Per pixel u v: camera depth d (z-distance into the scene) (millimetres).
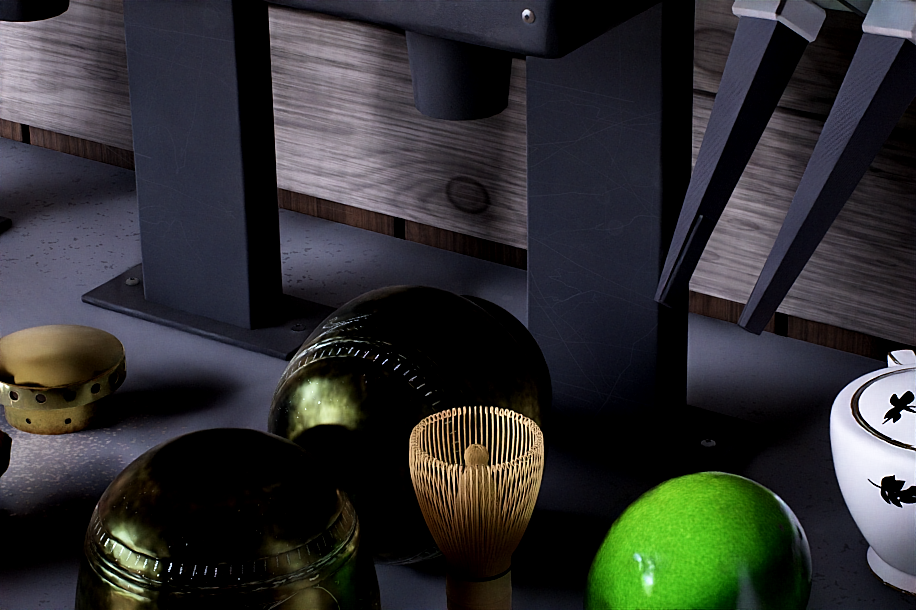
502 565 1153
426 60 1164
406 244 1598
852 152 833
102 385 1374
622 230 1312
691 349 1461
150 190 1486
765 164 1423
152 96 1459
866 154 835
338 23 1554
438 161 1549
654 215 1298
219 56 1420
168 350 1472
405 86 1542
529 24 1087
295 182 1618
